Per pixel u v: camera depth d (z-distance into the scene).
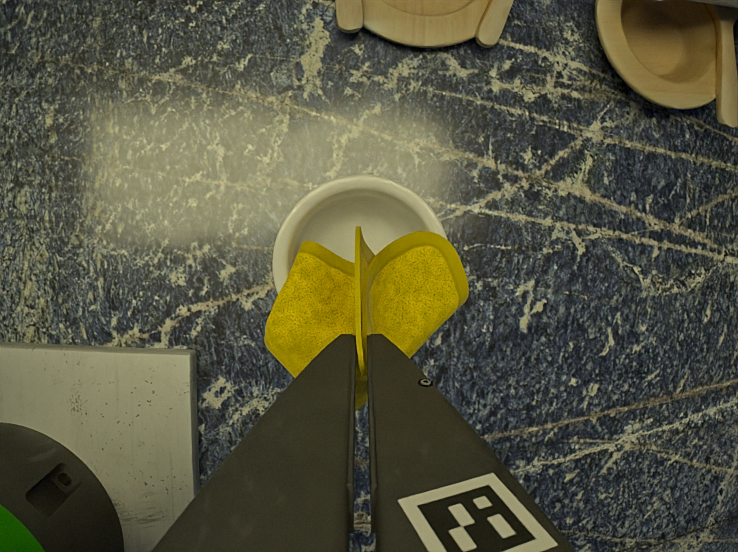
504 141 0.314
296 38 0.296
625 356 0.334
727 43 0.288
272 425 0.126
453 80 0.308
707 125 0.328
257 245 0.303
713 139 0.330
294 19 0.295
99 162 0.289
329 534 0.091
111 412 0.288
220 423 0.309
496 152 0.314
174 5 0.286
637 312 0.332
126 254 0.295
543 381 0.328
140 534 0.295
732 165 0.333
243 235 0.302
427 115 0.308
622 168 0.323
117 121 0.288
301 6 0.295
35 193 0.286
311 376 0.152
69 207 0.289
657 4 0.309
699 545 0.355
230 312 0.304
